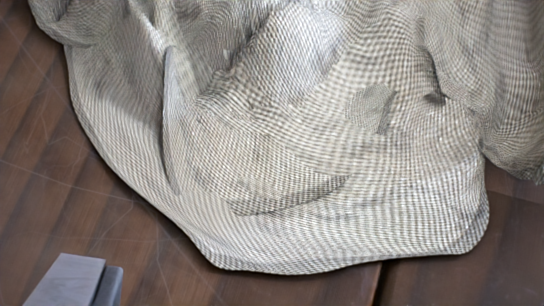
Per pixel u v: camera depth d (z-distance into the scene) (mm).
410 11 381
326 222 339
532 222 348
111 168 345
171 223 336
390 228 340
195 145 349
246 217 338
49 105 357
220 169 346
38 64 366
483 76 377
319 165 351
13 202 335
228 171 346
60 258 140
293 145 353
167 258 329
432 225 341
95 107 355
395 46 375
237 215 338
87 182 341
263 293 325
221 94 358
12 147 346
